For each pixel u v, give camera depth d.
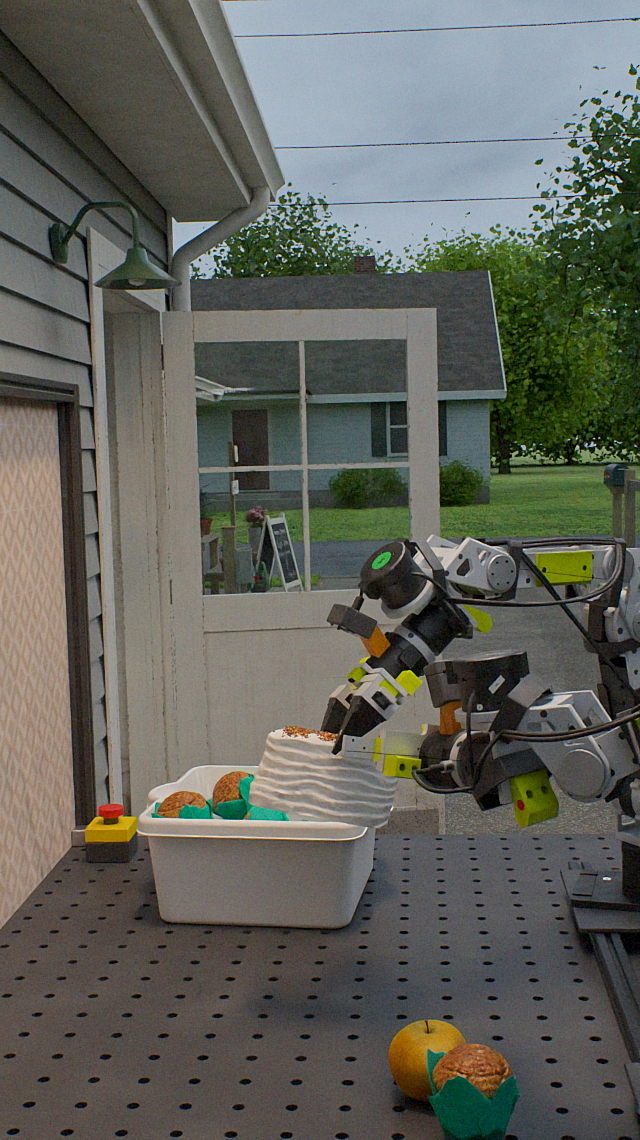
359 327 4.811
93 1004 1.533
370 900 1.860
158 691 4.876
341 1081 1.331
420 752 1.305
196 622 4.828
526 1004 1.503
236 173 4.526
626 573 1.618
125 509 4.827
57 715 2.084
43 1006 1.531
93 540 3.690
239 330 4.756
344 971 1.611
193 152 4.054
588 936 1.693
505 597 1.537
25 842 1.905
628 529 12.637
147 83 3.280
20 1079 1.353
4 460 1.842
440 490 32.127
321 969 1.619
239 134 4.134
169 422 4.752
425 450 4.882
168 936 1.742
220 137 4.078
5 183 2.880
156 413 4.790
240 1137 1.228
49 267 3.265
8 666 1.842
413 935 1.723
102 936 1.748
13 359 2.918
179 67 3.245
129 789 5.170
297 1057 1.389
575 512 27.675
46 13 2.739
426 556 1.486
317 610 4.882
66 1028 1.471
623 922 1.649
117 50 3.004
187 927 1.773
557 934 1.713
